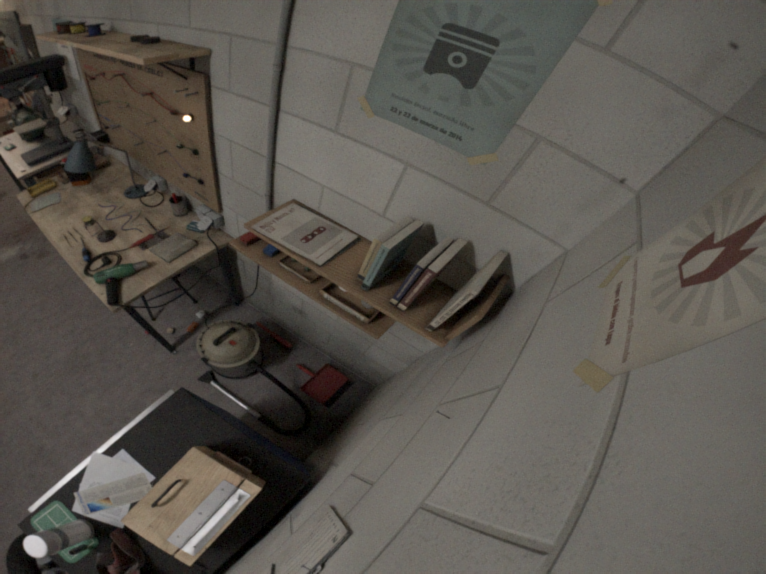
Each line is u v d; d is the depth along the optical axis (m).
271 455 0.747
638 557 0.079
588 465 0.159
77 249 1.173
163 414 0.735
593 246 0.489
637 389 0.177
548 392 0.279
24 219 1.950
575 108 0.411
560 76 0.384
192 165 1.113
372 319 0.918
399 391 1.040
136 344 1.691
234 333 1.478
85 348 1.573
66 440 1.227
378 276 0.787
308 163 0.825
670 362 0.167
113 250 1.223
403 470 0.403
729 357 0.125
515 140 0.509
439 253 0.685
